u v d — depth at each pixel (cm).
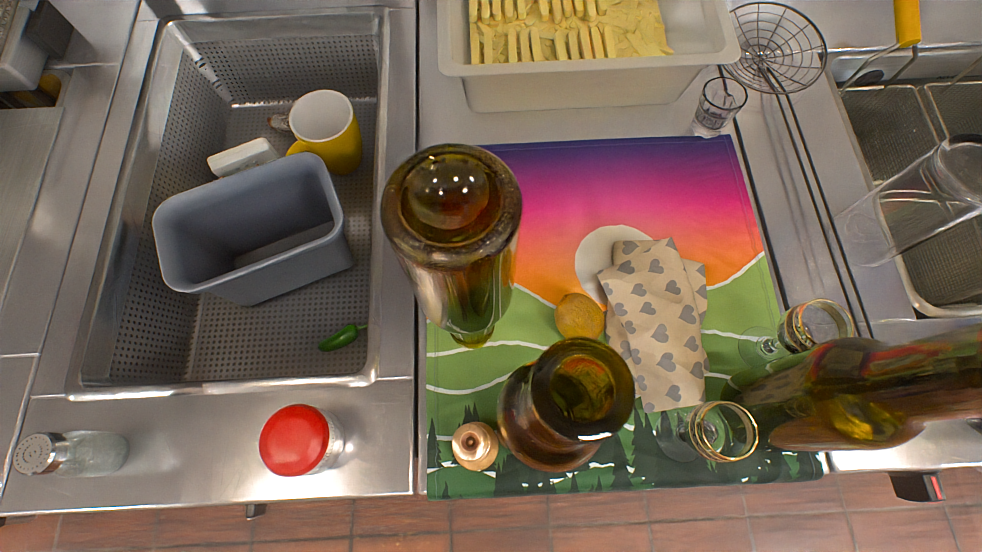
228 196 60.3
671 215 55.8
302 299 68.3
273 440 41.8
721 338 50.6
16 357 51.1
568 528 124.8
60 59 65.3
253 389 49.2
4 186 58.1
